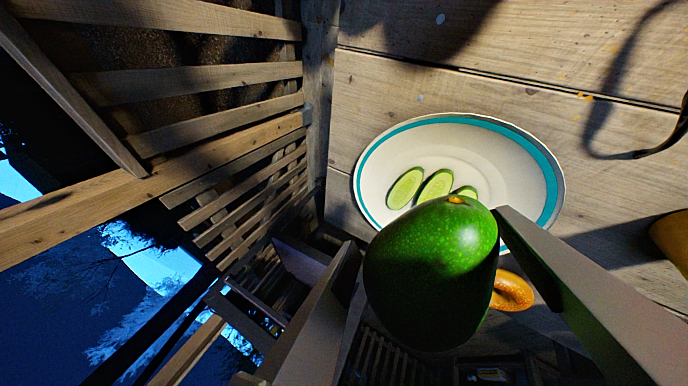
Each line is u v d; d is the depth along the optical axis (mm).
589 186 177
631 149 151
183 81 523
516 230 53
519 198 203
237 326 657
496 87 168
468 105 186
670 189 154
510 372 1719
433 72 183
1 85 3313
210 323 1155
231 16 566
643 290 209
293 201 1441
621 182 165
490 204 229
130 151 481
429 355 2803
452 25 158
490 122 169
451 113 178
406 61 191
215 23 537
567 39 134
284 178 1196
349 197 363
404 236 68
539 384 1378
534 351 1508
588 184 177
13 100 3459
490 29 149
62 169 3474
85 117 384
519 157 178
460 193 231
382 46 191
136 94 450
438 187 241
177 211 6697
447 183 232
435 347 67
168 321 4288
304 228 1753
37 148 3854
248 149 824
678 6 109
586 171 172
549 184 177
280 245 1027
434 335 63
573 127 159
